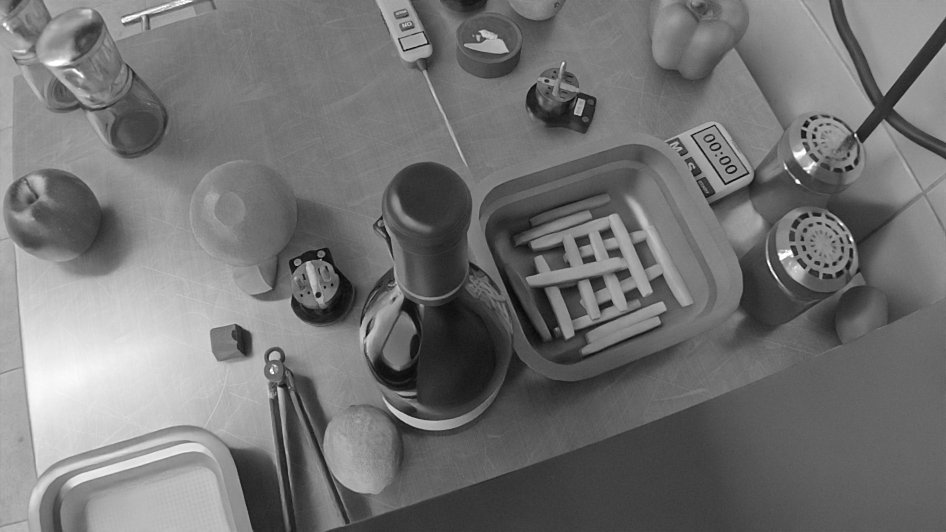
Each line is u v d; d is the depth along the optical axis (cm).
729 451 22.5
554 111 55.2
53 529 41.8
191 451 44.6
